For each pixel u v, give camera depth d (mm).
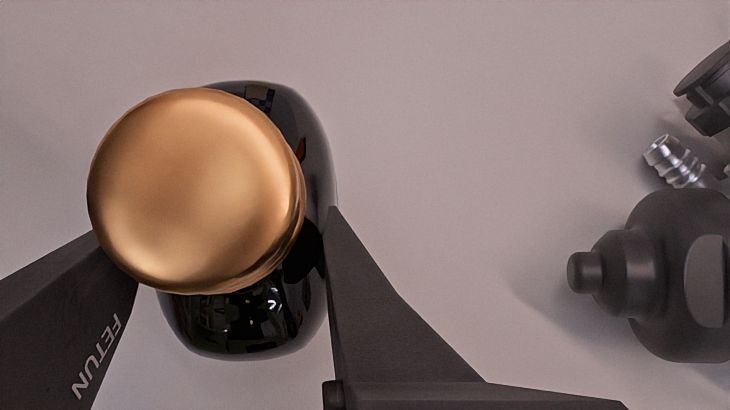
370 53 236
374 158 231
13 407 89
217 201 88
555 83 236
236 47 236
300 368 222
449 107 234
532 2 240
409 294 226
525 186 231
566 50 238
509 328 225
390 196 230
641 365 224
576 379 223
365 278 95
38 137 230
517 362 223
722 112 180
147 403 220
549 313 225
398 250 227
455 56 237
